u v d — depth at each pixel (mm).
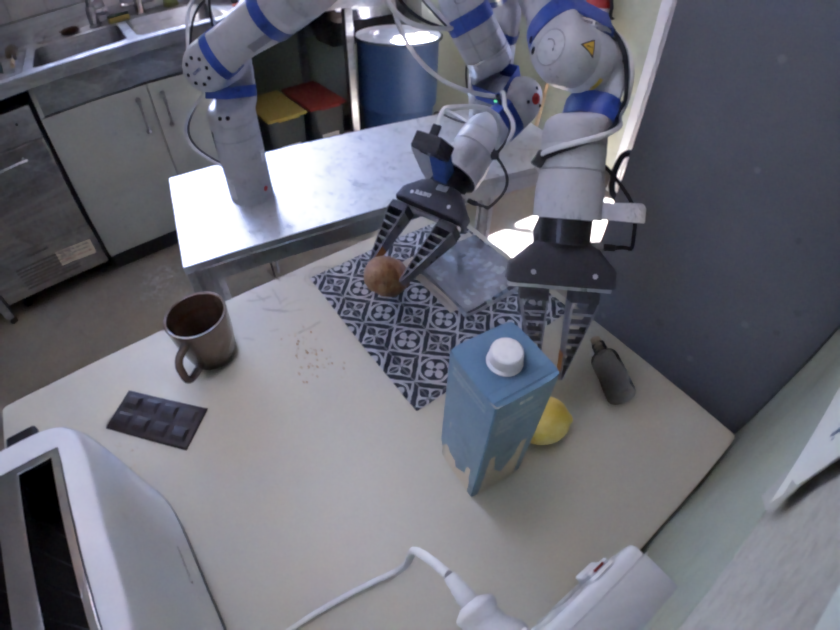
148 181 1694
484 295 718
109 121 1468
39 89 1268
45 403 571
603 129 439
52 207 1504
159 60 1464
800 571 116
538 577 443
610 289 481
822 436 186
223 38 643
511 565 452
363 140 1111
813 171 415
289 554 457
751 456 363
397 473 524
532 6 448
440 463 533
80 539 283
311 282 747
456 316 696
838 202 406
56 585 281
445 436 502
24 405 567
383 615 418
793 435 276
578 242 464
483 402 375
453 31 593
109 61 1325
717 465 532
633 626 209
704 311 605
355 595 431
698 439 550
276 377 616
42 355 1536
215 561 447
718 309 585
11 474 311
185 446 536
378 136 1127
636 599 219
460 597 263
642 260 660
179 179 992
